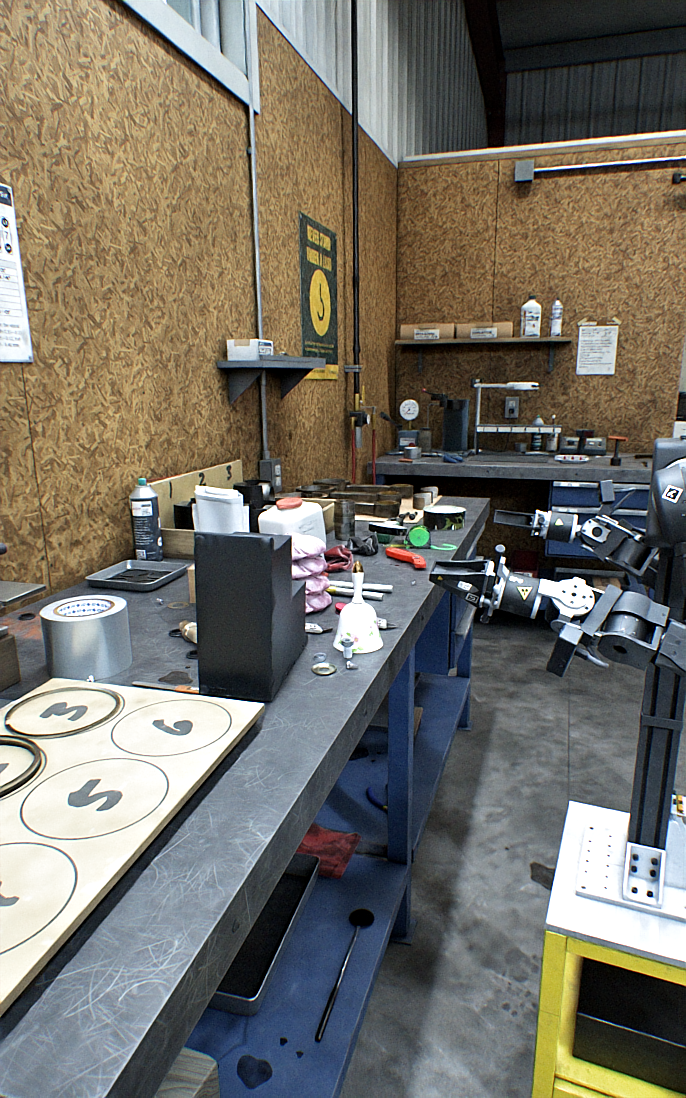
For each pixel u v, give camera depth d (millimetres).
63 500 1479
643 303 3736
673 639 888
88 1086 448
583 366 3897
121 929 575
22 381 1345
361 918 1487
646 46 6788
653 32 6744
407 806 1616
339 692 1000
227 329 2126
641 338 3782
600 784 2356
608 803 2252
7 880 588
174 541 1729
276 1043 1214
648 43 6778
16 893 574
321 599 1338
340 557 1675
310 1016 1265
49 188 1377
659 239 3638
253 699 967
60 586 1489
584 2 6276
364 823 1808
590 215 3699
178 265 1841
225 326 2112
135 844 632
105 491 1613
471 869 1959
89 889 577
